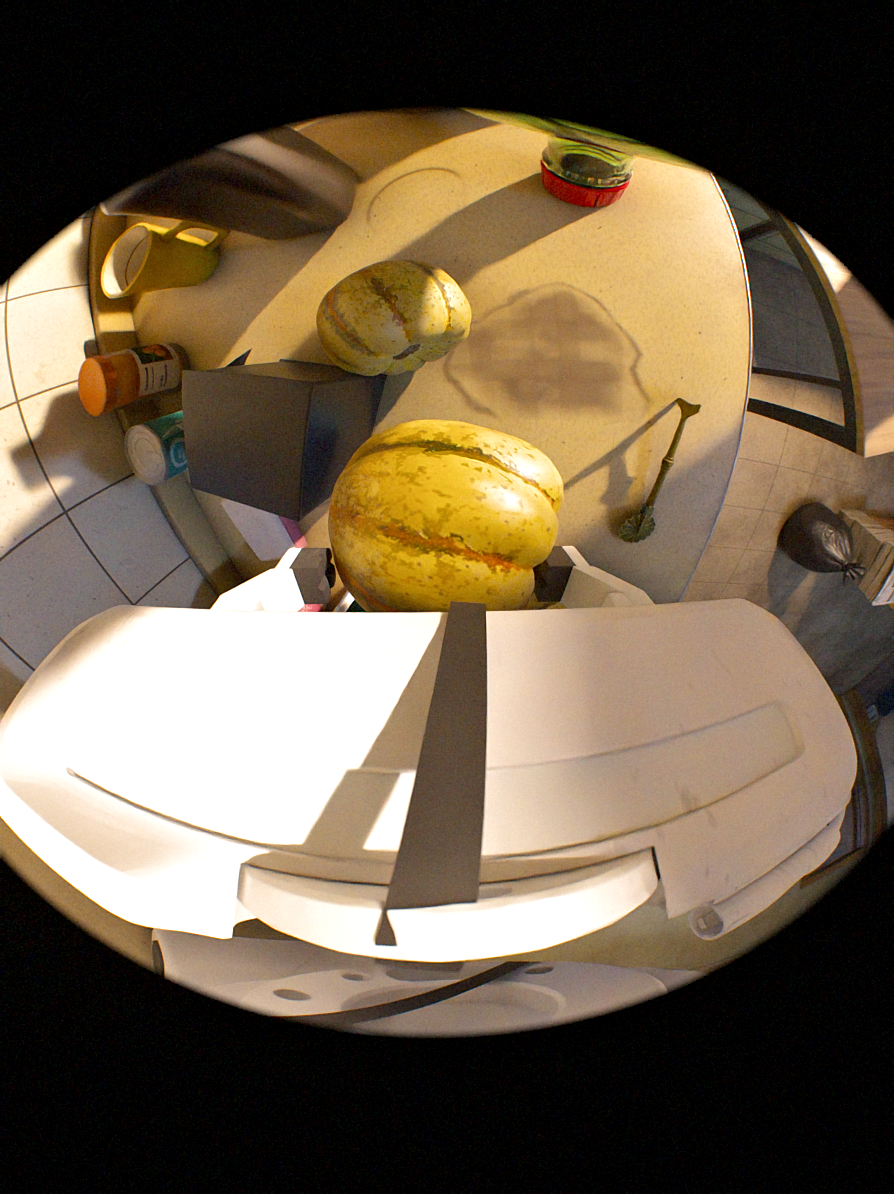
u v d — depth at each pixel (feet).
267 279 0.517
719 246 0.207
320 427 0.563
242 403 0.492
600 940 2.180
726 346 0.418
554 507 0.318
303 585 0.334
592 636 0.196
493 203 0.305
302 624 0.206
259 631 0.198
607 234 0.309
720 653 0.173
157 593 1.065
